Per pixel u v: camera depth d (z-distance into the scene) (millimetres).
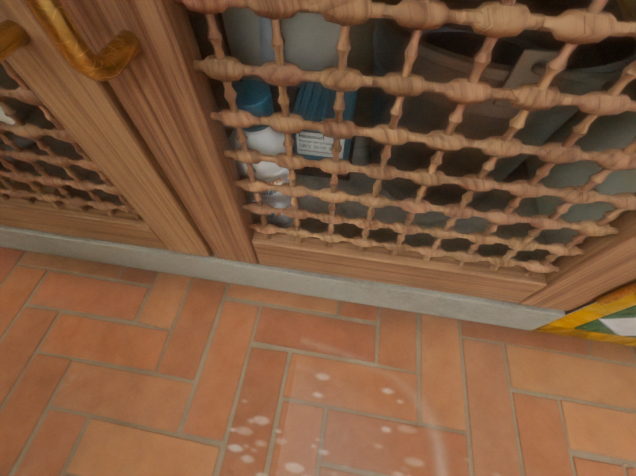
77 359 354
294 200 241
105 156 220
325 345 360
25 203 323
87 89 171
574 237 226
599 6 110
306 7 126
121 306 385
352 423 319
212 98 182
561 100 141
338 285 346
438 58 216
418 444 309
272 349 359
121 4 130
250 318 377
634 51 232
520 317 337
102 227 325
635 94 272
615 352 355
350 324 373
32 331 369
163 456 305
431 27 124
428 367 347
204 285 400
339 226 373
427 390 335
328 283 346
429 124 269
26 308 385
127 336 366
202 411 325
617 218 213
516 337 364
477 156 281
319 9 126
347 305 386
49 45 152
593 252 229
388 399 330
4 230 373
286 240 298
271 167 266
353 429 316
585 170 317
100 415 324
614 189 279
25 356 354
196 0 128
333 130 174
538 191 189
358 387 336
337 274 327
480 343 360
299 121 176
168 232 307
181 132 187
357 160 431
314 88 380
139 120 185
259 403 329
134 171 229
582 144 327
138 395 334
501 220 215
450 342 361
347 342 362
